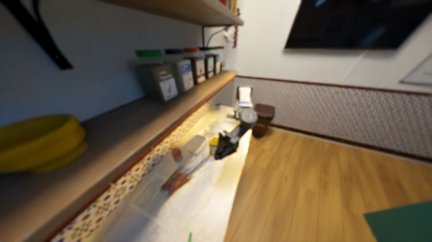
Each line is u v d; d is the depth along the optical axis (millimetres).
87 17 279
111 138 261
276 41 1388
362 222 1032
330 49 1199
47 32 208
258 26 1370
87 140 255
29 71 229
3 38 199
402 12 911
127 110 370
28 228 134
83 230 393
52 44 223
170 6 331
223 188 545
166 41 503
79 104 307
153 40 448
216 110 1180
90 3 278
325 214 1081
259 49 1507
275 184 1313
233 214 1085
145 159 567
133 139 257
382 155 1644
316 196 1209
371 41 1058
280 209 1116
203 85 587
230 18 495
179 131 783
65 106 285
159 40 471
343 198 1192
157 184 561
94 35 298
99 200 416
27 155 156
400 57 1091
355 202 1162
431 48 996
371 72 1227
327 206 1134
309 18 1124
